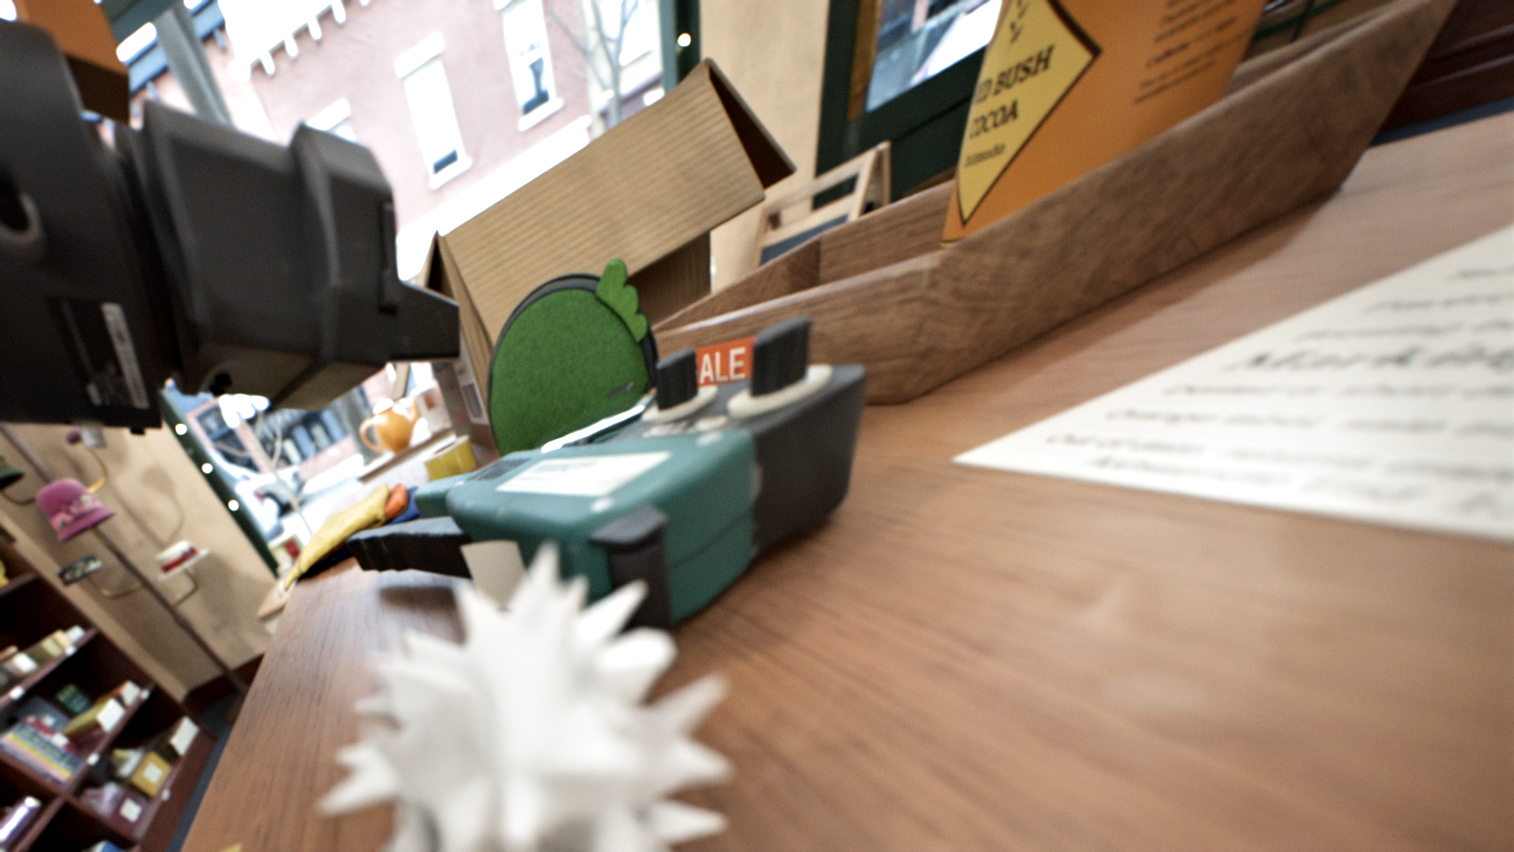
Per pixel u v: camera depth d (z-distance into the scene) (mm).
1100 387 137
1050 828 67
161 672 2537
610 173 338
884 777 82
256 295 138
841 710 95
